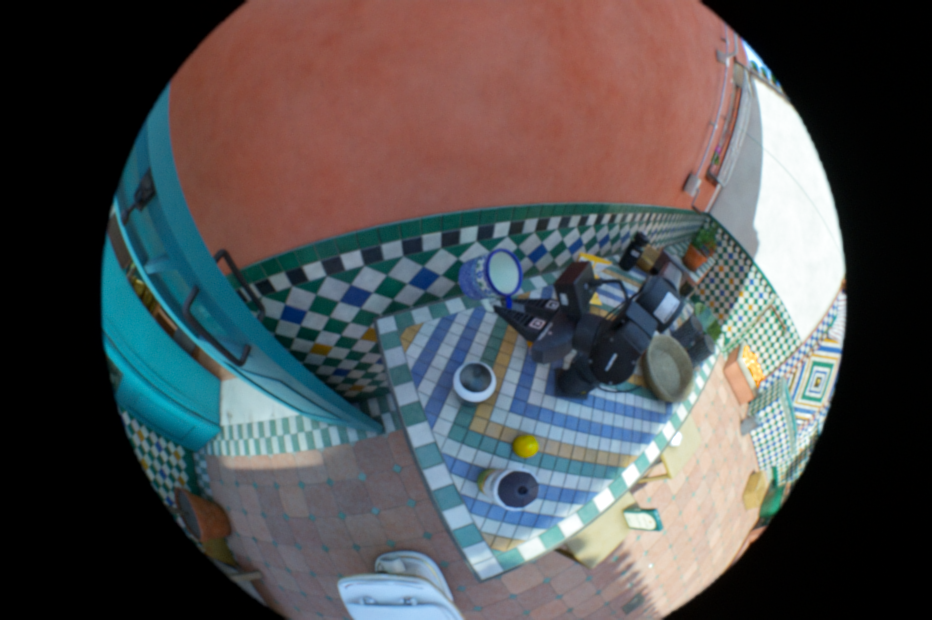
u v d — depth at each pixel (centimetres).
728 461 70.6
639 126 48.7
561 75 32.5
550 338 30.1
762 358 99.2
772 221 71.3
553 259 84.6
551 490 35.7
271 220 32.6
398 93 27.7
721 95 31.5
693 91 35.8
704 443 90.9
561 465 39.5
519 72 30.6
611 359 21.8
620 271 86.6
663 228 113.6
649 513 35.0
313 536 50.4
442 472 37.6
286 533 44.1
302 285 46.6
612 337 21.7
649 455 38.8
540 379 53.5
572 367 46.7
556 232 73.0
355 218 42.7
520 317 37.3
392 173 39.3
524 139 44.0
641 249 76.8
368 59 20.4
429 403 47.3
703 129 55.3
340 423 88.2
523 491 20.9
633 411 47.7
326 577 31.8
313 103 22.1
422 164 40.6
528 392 51.0
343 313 59.7
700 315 68.8
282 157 25.9
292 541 41.9
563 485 36.3
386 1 11.6
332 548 49.1
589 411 48.3
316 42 13.1
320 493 70.4
